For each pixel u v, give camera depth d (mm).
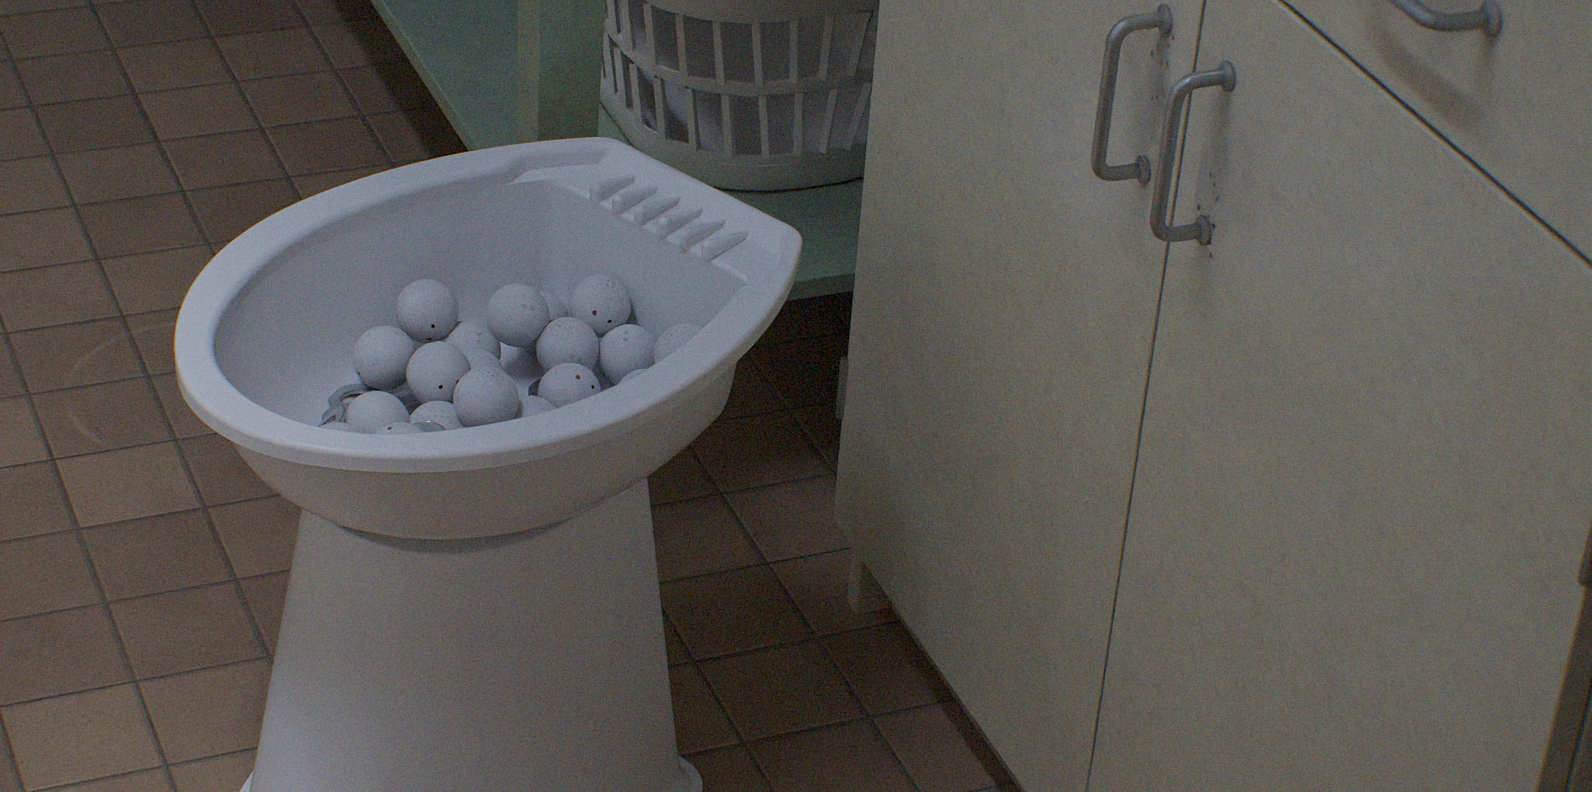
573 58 2231
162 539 2458
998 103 2017
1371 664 1690
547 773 2102
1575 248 1474
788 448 2622
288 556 2450
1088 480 1976
